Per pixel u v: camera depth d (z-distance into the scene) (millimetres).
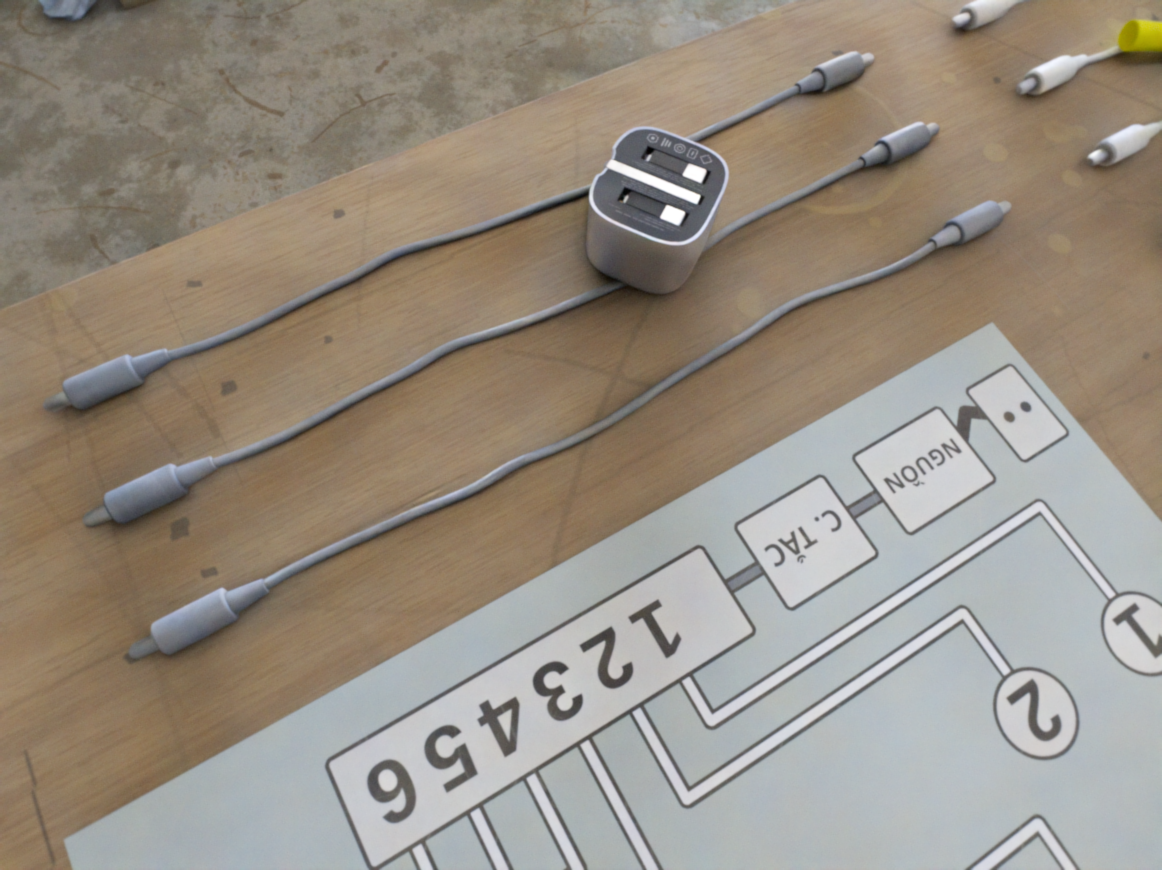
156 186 1245
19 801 224
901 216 329
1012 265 322
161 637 234
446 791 232
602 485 274
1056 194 339
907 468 282
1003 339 307
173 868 220
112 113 1298
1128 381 304
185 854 221
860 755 243
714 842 231
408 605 253
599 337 297
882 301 311
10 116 1283
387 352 289
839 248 320
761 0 1500
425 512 263
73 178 1242
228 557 256
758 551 267
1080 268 324
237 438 272
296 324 291
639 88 348
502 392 285
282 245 304
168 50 1359
